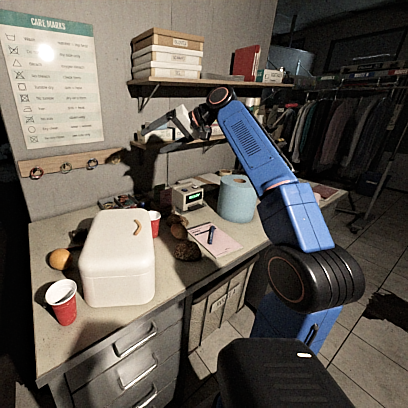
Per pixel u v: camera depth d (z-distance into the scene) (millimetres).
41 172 1001
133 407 805
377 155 3517
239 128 524
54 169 1028
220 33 1319
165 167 1430
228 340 1332
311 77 3431
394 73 1993
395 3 2971
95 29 948
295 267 358
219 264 777
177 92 1289
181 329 810
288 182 410
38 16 826
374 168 3617
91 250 613
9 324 1449
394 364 1201
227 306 1240
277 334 434
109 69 1034
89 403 645
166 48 921
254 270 1371
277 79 1451
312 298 332
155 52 904
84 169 1130
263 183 442
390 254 2042
